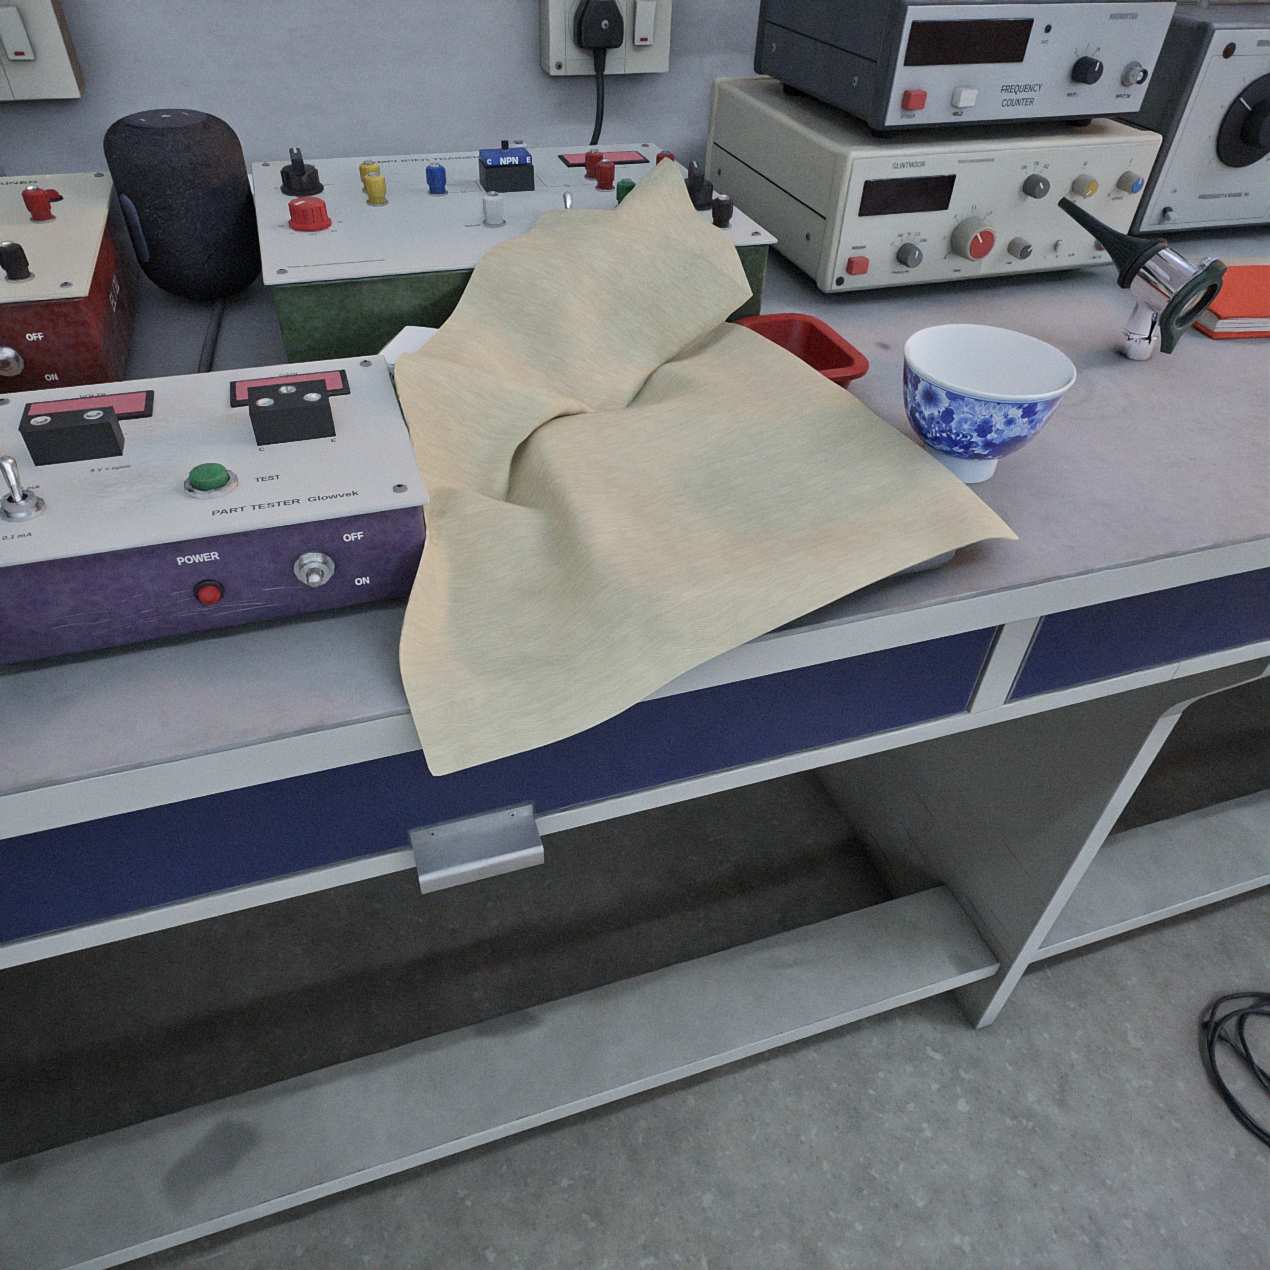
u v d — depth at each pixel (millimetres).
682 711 439
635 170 660
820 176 635
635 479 447
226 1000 1021
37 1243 741
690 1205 885
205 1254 842
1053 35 597
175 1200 767
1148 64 633
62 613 348
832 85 637
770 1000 916
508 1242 857
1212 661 568
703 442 473
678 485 445
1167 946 1111
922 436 478
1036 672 515
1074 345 630
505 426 463
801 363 531
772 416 486
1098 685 543
